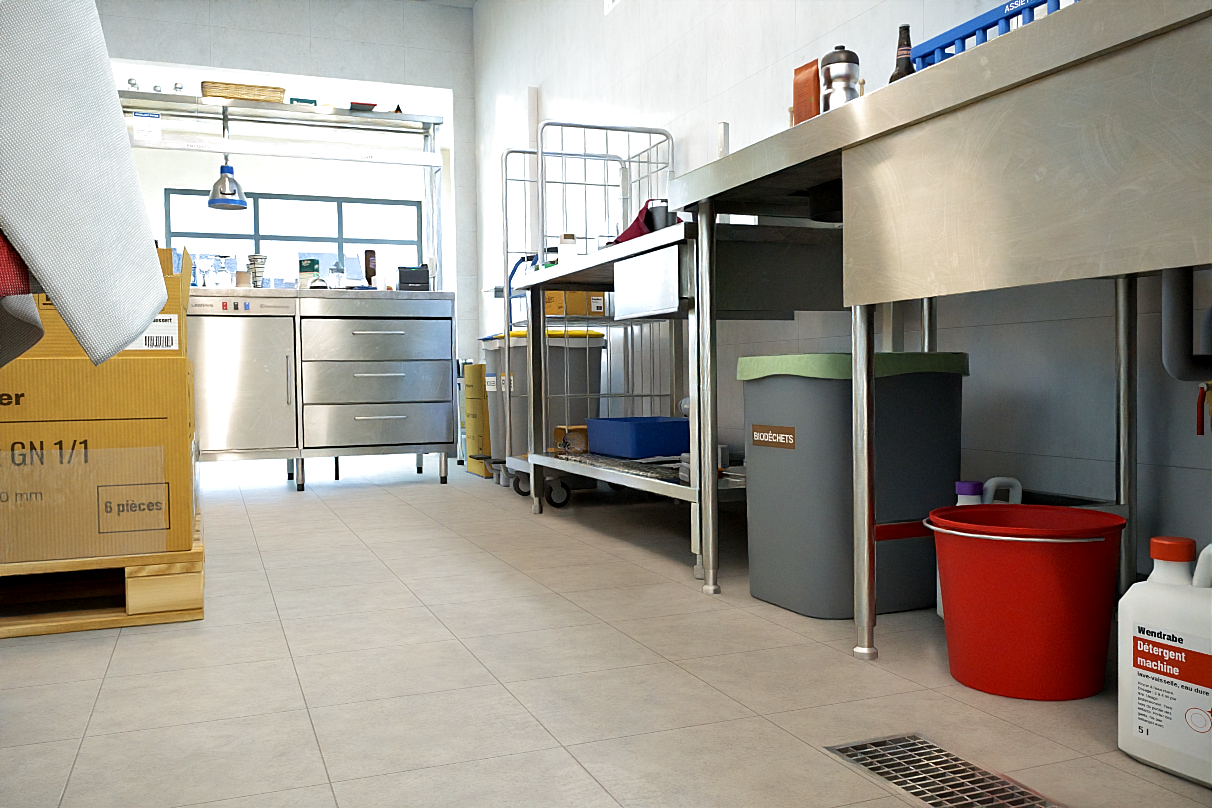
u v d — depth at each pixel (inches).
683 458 101.77
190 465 82.83
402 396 180.87
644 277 101.56
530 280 135.57
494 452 181.45
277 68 249.96
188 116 179.78
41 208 21.68
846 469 77.83
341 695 61.35
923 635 73.38
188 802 46.00
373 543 118.62
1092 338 83.05
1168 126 43.48
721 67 140.91
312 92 343.54
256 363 172.56
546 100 212.45
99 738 54.50
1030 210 50.85
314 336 175.04
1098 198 46.97
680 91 153.12
